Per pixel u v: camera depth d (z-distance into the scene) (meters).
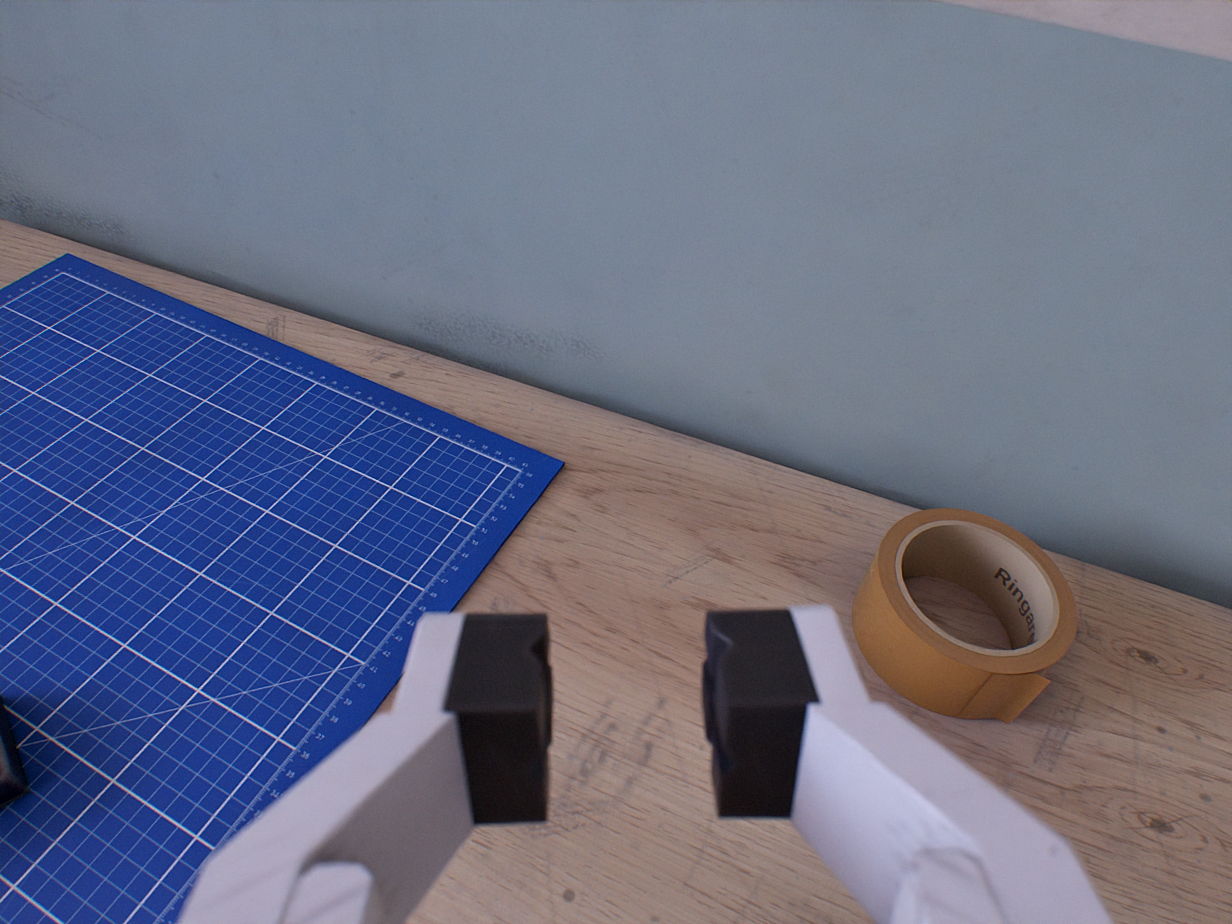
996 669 0.365
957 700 0.386
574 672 0.402
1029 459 0.463
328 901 0.059
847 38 0.350
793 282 0.443
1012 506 0.491
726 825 0.355
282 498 0.463
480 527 0.458
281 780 0.353
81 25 0.506
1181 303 0.373
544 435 0.517
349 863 0.068
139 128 0.549
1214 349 0.381
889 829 0.072
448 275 0.536
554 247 0.487
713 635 0.088
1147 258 0.365
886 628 0.393
